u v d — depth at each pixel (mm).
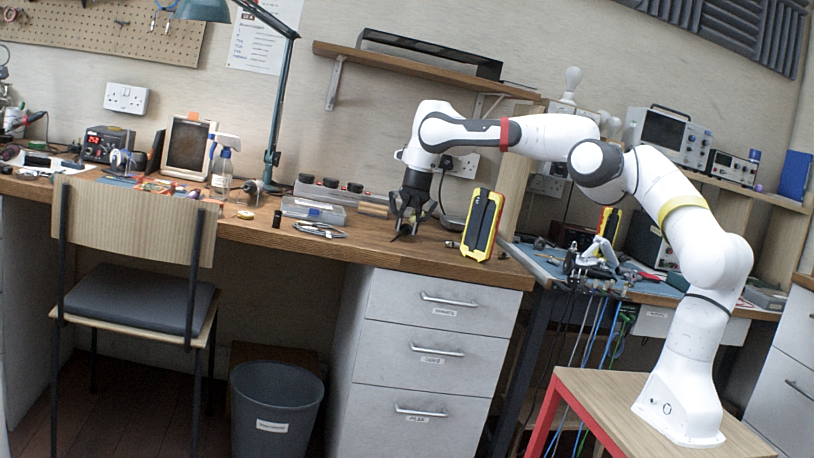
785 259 2124
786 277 2100
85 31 1643
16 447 1249
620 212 1816
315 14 1799
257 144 1859
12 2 1560
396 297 1389
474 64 1902
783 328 1530
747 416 1591
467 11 1882
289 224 1399
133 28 1676
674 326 1074
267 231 1294
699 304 1055
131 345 1909
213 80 1787
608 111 2048
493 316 1445
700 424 975
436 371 1452
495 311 1443
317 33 1814
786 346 1501
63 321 1193
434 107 1466
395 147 1942
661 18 1978
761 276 2253
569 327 1893
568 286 1400
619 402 1117
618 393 1162
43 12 1595
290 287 1983
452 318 1426
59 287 1165
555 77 1985
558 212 2098
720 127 2150
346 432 1447
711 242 959
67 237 1157
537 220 2090
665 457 911
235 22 1756
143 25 1680
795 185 2096
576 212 2111
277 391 1640
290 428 1427
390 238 1502
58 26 1618
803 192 2057
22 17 1581
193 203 1197
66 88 1692
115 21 1600
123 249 1183
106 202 1148
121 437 1484
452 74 1603
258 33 1778
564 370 1237
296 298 1996
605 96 2033
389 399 1447
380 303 1385
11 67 1630
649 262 1940
